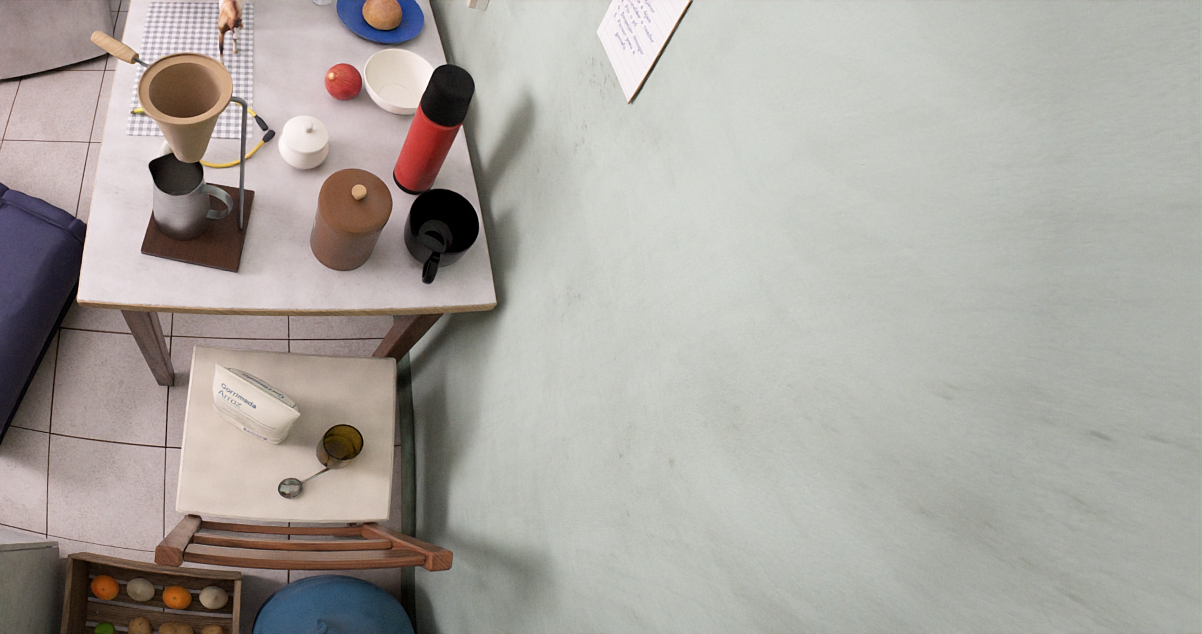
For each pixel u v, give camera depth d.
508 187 0.980
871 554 0.325
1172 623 0.265
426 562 0.596
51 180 1.942
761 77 0.377
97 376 1.575
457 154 1.109
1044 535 0.280
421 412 1.345
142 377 1.583
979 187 0.280
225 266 0.954
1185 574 0.260
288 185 1.061
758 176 0.380
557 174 0.801
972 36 0.284
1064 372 0.268
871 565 0.326
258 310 0.930
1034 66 0.271
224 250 0.970
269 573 1.248
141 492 1.382
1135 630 0.271
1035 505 0.279
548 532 0.635
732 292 0.399
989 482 0.287
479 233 1.012
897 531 0.314
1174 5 0.253
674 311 0.480
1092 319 0.262
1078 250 0.263
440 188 0.964
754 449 0.371
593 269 0.675
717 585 0.403
